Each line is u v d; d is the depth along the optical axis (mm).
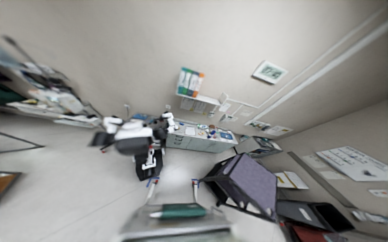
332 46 758
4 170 1034
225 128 1887
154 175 1317
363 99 1199
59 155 1301
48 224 843
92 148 1512
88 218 934
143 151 711
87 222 913
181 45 774
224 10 614
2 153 1145
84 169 1253
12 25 697
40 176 1078
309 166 1669
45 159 1219
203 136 1543
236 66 901
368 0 569
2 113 1553
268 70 890
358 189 1193
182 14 633
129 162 1501
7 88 1092
